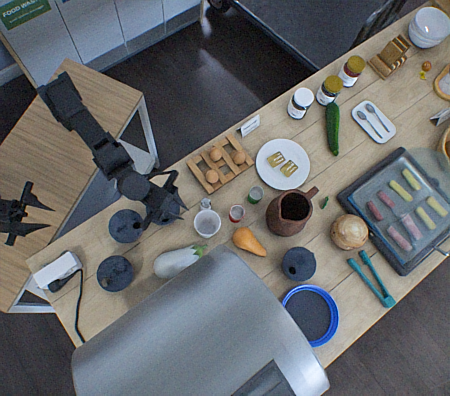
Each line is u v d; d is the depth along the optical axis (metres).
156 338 0.721
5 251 1.170
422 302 1.967
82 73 1.379
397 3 1.847
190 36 2.353
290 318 0.716
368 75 1.427
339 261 1.202
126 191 0.811
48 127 1.305
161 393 0.664
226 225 1.208
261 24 2.077
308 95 1.261
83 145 1.295
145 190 0.831
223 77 2.282
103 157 0.830
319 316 1.141
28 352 1.751
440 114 1.366
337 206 1.258
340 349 1.122
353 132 1.347
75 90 0.944
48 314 1.808
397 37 1.350
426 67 1.439
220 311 0.727
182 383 0.670
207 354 0.690
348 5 2.155
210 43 2.349
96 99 1.352
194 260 1.129
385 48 1.356
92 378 0.700
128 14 1.927
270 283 1.164
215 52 2.332
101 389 0.680
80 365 0.738
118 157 0.844
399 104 1.399
